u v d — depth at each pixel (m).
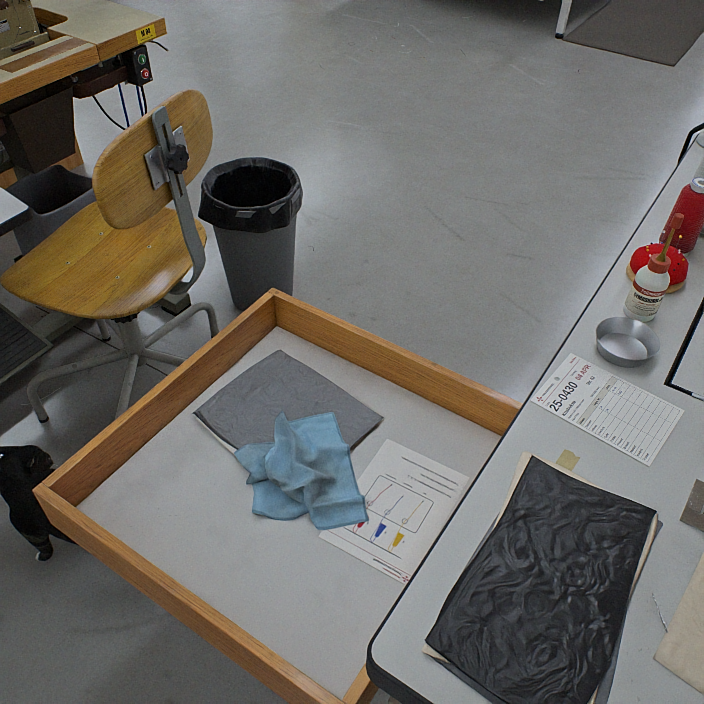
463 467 1.080
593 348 0.878
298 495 1.004
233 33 3.681
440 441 1.116
